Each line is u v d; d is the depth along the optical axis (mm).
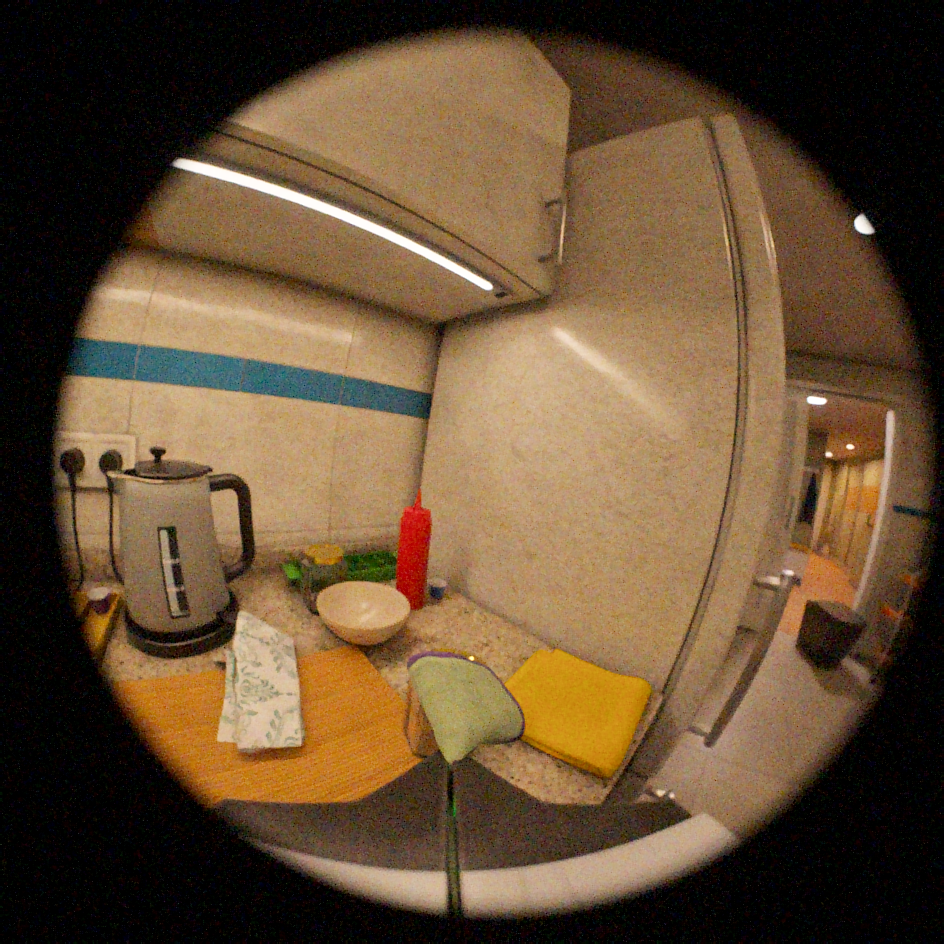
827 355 1545
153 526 206
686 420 348
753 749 789
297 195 212
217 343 363
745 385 302
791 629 1824
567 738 236
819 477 3144
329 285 470
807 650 1430
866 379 1328
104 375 223
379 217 284
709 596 323
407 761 200
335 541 595
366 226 289
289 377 475
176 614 217
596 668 355
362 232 314
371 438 626
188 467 260
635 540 389
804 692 1052
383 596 438
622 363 407
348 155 190
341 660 320
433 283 468
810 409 2466
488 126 291
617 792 341
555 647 438
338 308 513
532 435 510
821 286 952
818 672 1187
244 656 226
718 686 1305
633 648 374
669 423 363
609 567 411
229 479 333
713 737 291
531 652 420
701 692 298
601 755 208
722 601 302
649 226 360
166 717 132
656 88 422
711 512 323
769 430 275
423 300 542
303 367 492
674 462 358
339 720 227
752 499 289
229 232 256
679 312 346
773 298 256
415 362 670
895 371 1123
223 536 418
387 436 654
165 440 324
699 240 312
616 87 463
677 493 354
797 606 2259
